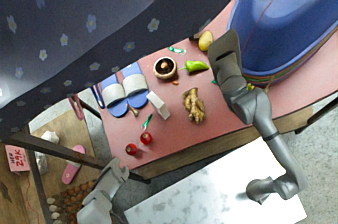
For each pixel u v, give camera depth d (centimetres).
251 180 96.5
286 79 80.3
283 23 66.1
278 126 112.4
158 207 112.1
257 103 44.8
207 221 105.1
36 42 30.7
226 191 101.3
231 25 76.7
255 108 45.5
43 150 57.7
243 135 119.2
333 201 119.9
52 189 146.0
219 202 102.7
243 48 72.1
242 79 48.8
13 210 72.7
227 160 99.9
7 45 32.3
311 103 78.7
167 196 110.2
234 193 100.2
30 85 31.9
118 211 164.9
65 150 65.4
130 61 33.0
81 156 73.5
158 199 111.8
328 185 120.0
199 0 27.0
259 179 95.1
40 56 30.8
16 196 75.4
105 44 28.4
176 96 94.5
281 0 66.2
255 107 45.4
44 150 57.9
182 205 108.2
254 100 45.0
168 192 109.8
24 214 76.8
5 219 68.6
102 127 162.9
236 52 55.8
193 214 106.9
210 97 90.0
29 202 77.6
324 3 65.4
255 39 69.3
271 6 66.7
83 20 28.0
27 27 30.9
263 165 95.1
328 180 119.8
